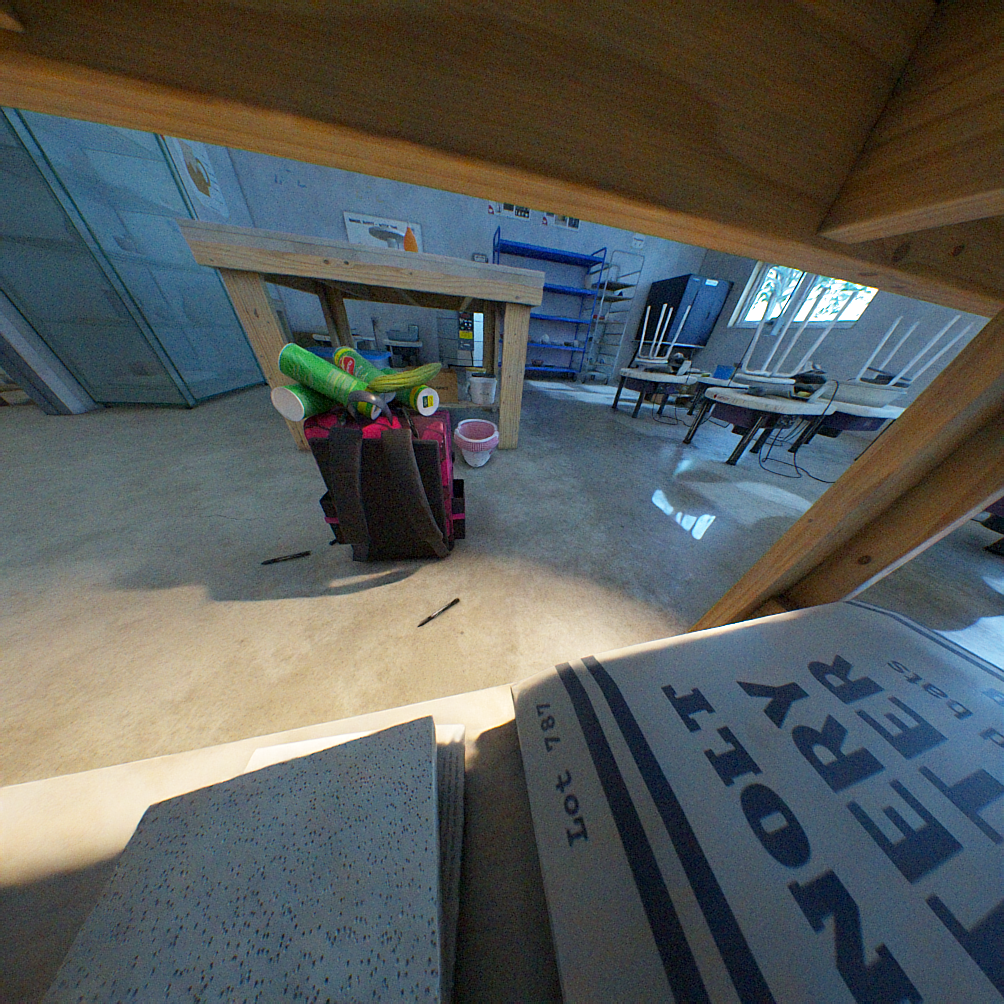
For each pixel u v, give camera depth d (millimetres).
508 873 198
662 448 1832
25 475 961
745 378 1541
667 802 166
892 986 116
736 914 132
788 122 134
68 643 507
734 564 865
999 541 1039
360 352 1357
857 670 249
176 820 165
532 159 124
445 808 209
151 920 136
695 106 124
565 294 4048
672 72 116
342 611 614
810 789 172
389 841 165
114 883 146
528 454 1531
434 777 201
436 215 3289
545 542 882
